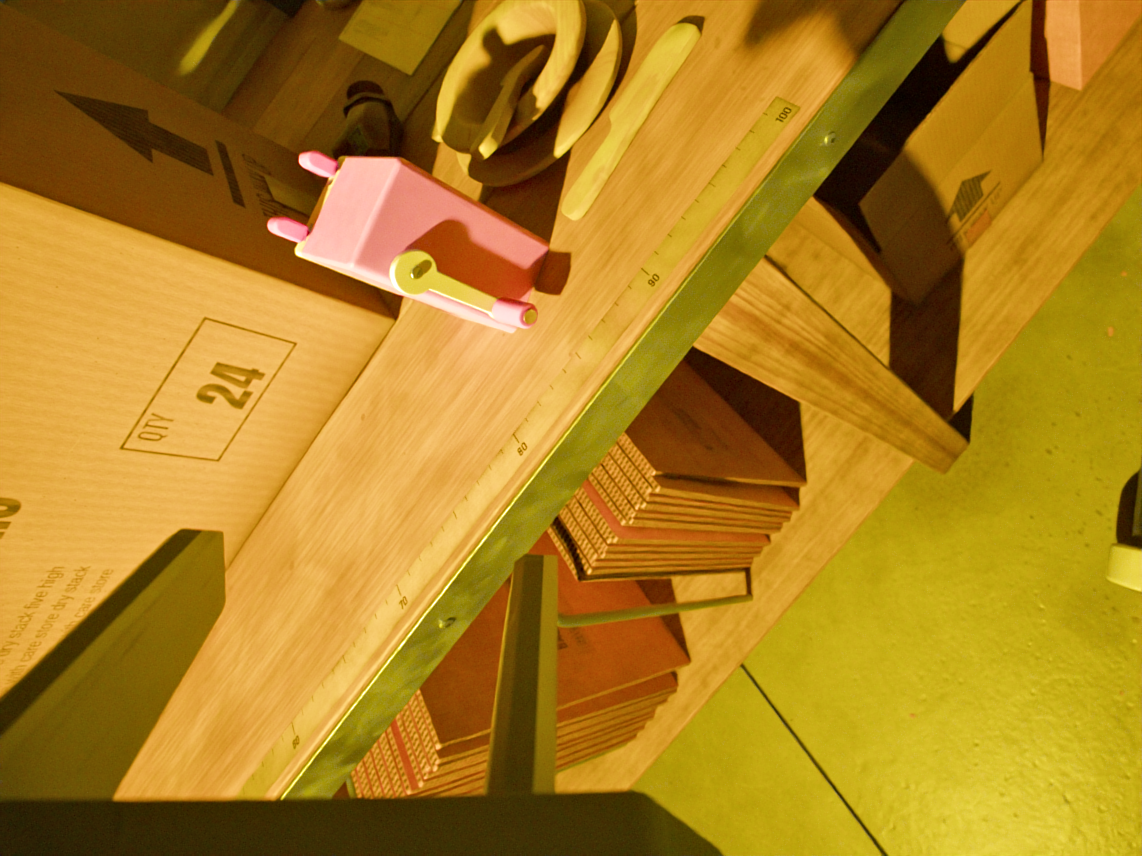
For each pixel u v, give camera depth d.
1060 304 0.988
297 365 0.343
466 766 0.619
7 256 0.238
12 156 0.245
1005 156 0.820
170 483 0.328
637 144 0.312
